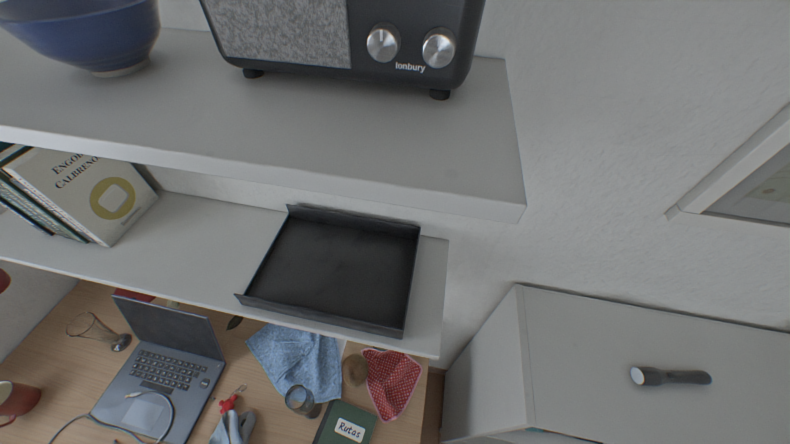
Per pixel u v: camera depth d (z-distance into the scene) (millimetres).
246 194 699
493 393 751
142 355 922
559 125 416
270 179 235
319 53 266
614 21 315
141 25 289
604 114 391
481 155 236
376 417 832
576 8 313
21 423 809
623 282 660
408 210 623
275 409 849
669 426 542
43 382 878
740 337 652
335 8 236
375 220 643
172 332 873
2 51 362
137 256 627
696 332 658
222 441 768
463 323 1018
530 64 364
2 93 292
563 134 425
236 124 259
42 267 612
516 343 659
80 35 258
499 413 686
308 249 644
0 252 627
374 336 528
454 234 653
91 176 579
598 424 544
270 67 291
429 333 533
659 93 358
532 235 603
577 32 329
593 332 656
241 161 227
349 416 832
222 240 659
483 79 325
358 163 227
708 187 420
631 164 438
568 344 638
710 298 640
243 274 604
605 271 643
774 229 448
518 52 357
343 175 218
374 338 526
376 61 263
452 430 1140
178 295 572
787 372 604
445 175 220
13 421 792
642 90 360
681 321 675
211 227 682
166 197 743
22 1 289
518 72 374
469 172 222
